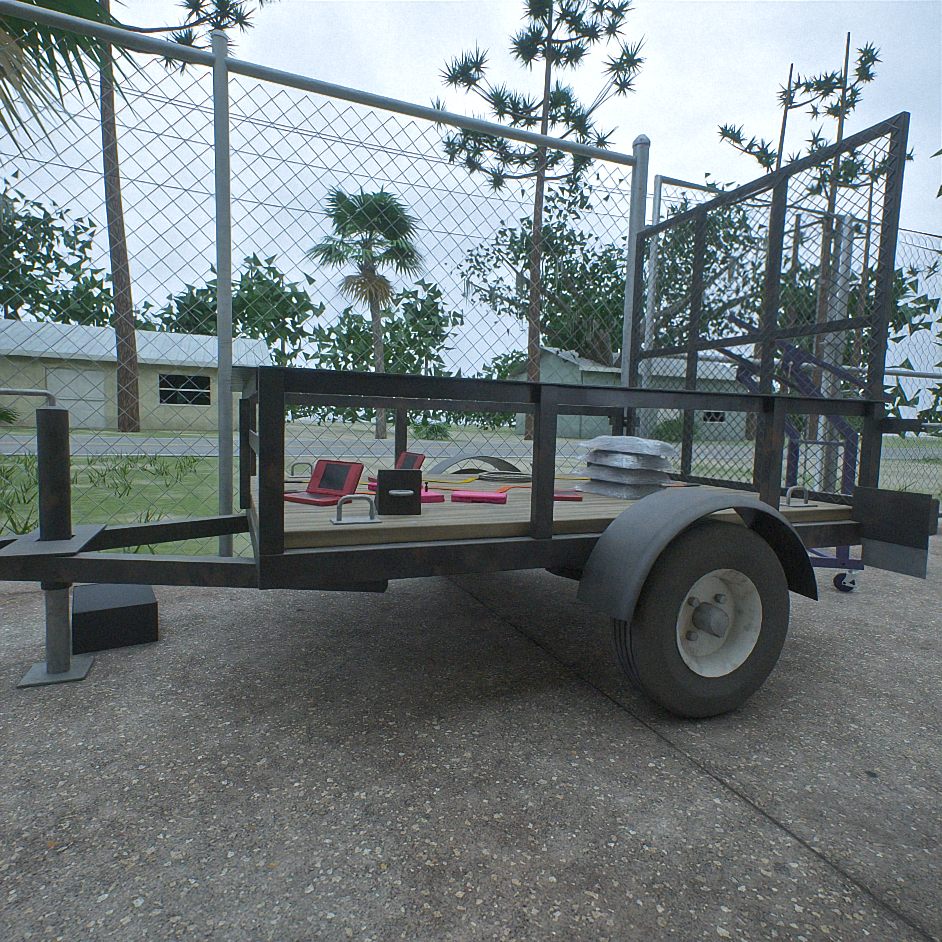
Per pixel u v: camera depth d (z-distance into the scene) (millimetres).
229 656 1479
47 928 705
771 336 1860
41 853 820
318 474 1487
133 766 1017
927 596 2225
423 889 766
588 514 1322
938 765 1098
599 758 1072
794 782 1024
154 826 873
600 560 1193
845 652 1631
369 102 2243
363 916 724
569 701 1287
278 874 786
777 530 1279
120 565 1199
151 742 1090
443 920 721
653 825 901
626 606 1096
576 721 1202
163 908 732
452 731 1149
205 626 1684
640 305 2437
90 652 1489
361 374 1028
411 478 1237
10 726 1140
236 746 1081
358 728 1151
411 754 1067
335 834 861
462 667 1446
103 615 1497
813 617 1925
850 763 1090
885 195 1545
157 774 995
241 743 1091
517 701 1279
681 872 810
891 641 1731
